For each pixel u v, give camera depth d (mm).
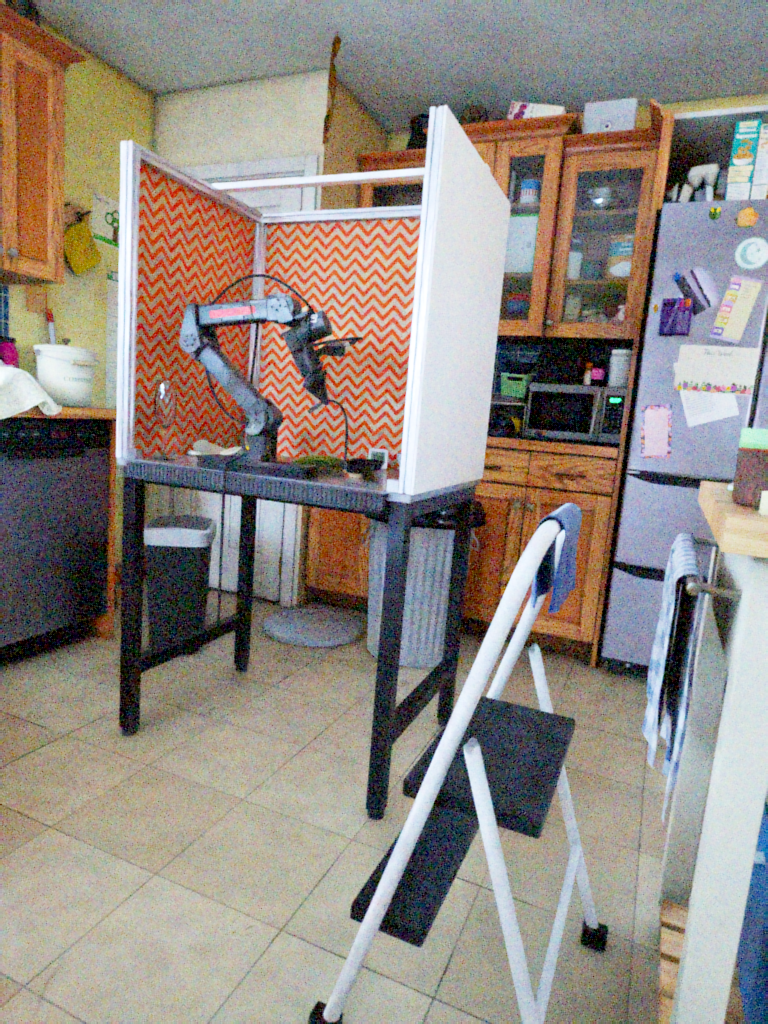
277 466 1591
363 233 2077
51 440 2248
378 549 2575
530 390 2954
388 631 1520
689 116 2401
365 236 2075
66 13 2575
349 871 1407
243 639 2378
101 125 2963
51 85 2374
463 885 1392
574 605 2736
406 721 1677
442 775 894
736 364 2321
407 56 2691
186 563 2434
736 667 721
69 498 2356
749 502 798
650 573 2558
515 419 3069
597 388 2837
